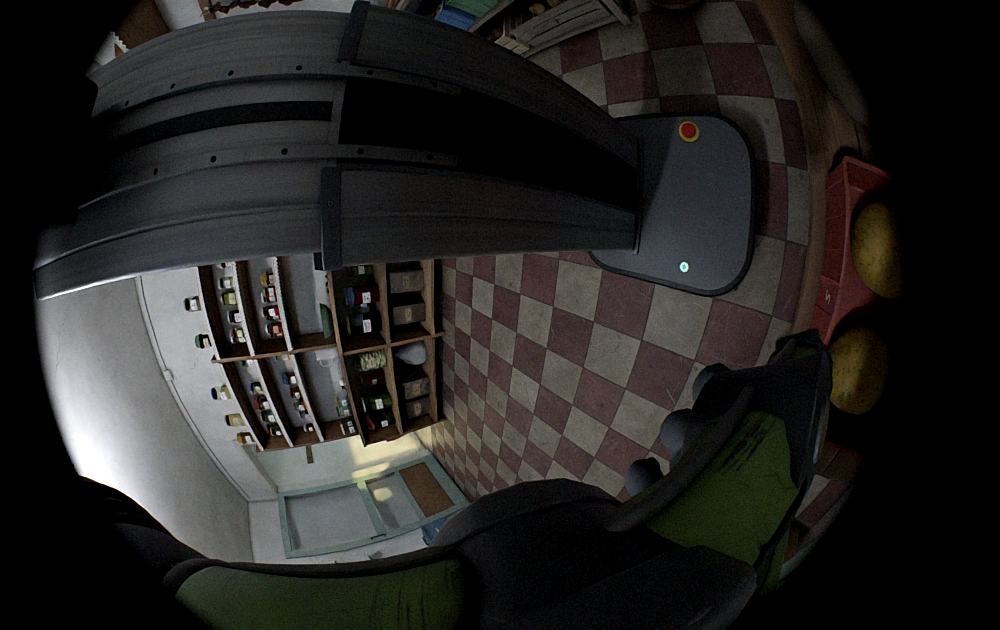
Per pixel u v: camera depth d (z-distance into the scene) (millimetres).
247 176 129
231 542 603
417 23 156
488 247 263
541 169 281
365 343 1629
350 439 2851
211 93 85
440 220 226
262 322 1438
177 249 103
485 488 1679
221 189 118
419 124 191
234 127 110
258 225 144
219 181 116
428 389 2018
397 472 2311
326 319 1445
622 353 763
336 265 182
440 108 197
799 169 200
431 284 1738
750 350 384
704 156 318
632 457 693
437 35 170
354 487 2106
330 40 127
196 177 102
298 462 2214
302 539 1216
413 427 1966
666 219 420
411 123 187
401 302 1820
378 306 1724
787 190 252
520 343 1214
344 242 183
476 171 234
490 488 1611
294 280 1539
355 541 1309
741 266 291
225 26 61
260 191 139
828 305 106
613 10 423
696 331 539
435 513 1804
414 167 199
